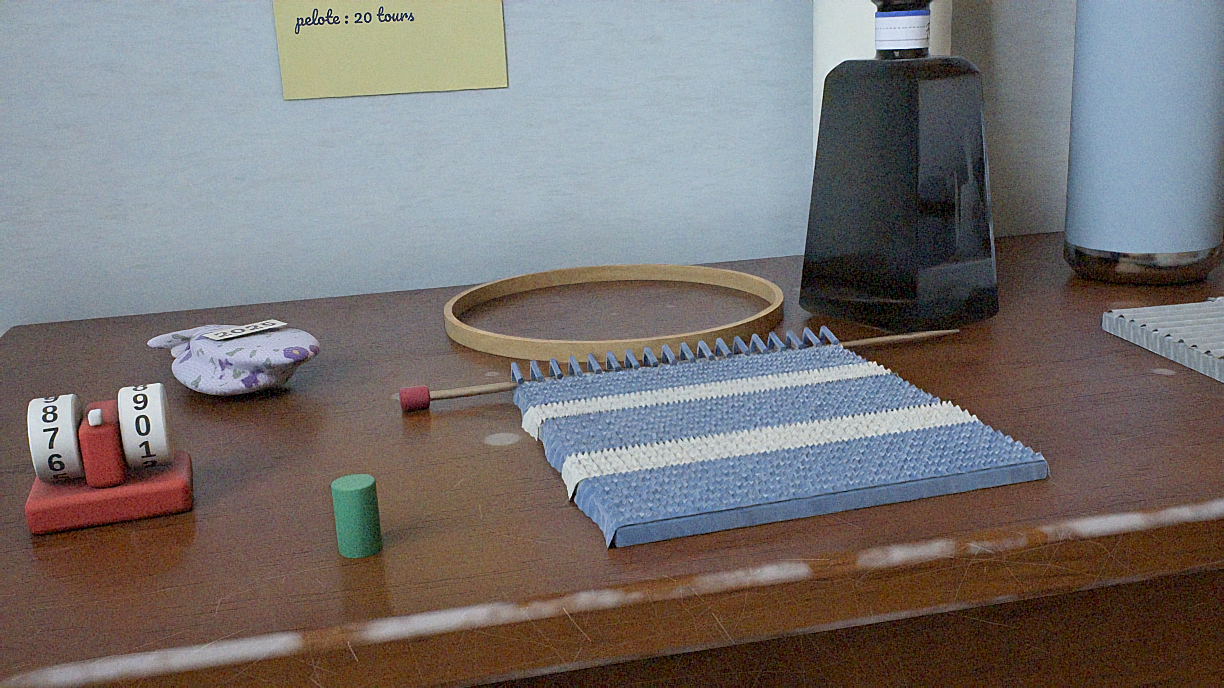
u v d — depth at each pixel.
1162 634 0.403
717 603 0.328
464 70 0.695
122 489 0.379
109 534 0.374
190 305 0.697
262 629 0.309
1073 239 0.647
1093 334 0.544
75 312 0.684
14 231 0.666
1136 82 0.598
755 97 0.739
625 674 0.362
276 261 0.701
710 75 0.729
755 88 0.737
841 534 0.349
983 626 0.386
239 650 0.303
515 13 0.695
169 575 0.343
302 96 0.679
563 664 0.323
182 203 0.682
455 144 0.706
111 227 0.677
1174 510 0.356
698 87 0.729
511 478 0.404
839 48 0.644
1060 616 0.392
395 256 0.716
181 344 0.552
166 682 0.299
